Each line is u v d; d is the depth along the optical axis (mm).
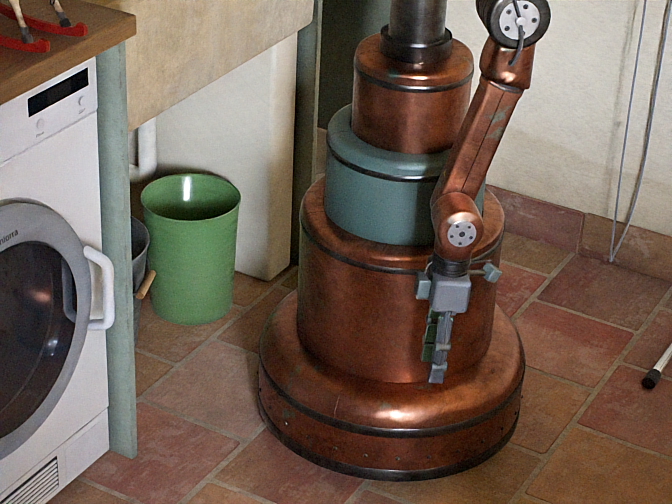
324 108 3743
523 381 3132
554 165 3541
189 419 2974
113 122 2502
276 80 3171
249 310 3323
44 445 2647
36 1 2427
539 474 2870
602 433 2992
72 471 2757
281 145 3276
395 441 2744
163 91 2712
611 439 2976
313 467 2859
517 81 2351
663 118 3347
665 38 3234
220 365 3137
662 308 3405
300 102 3285
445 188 2444
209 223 3125
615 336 3294
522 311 3369
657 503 2810
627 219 3504
